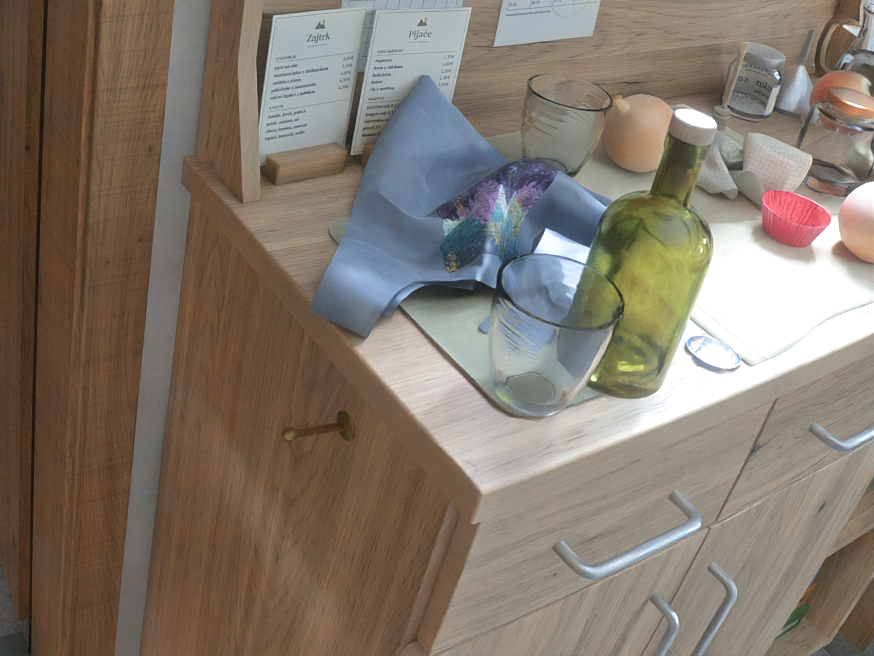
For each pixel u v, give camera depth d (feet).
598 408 2.176
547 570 2.308
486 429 2.098
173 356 3.475
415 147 2.987
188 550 3.532
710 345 2.375
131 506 3.791
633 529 2.421
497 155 3.148
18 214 3.761
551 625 2.482
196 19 2.964
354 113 3.247
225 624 3.286
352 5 3.051
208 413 3.244
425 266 2.620
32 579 4.277
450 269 2.566
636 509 2.372
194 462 3.396
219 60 2.931
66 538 3.697
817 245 2.904
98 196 3.031
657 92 3.866
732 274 2.723
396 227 2.755
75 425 3.432
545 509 2.153
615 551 2.436
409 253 2.688
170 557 3.712
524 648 2.478
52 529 3.822
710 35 3.861
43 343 3.619
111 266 3.168
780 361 2.361
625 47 3.666
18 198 3.736
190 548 3.512
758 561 3.019
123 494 3.662
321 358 2.543
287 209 2.887
